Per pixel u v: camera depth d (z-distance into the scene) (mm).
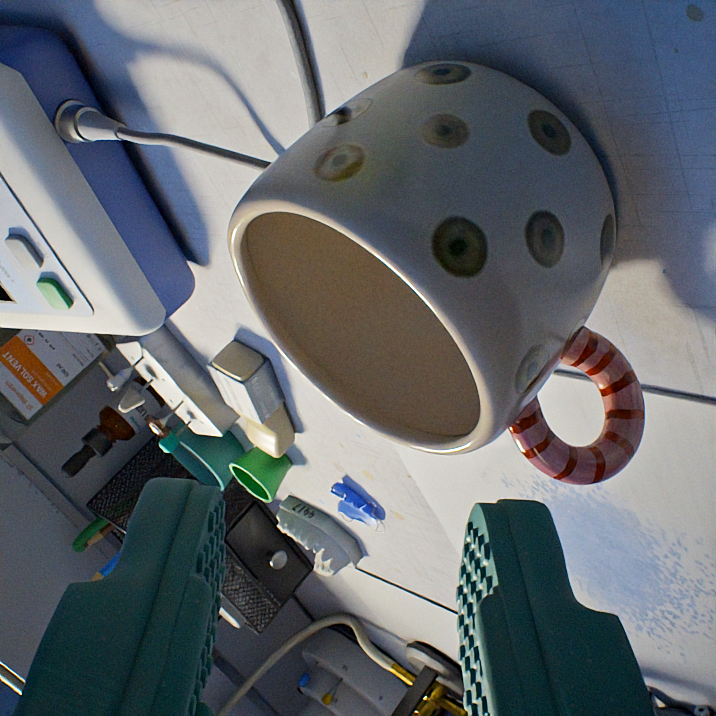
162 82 336
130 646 89
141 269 411
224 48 292
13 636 700
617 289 251
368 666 829
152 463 718
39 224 382
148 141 325
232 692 871
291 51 270
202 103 327
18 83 338
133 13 314
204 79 315
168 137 319
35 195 367
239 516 706
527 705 86
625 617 407
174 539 106
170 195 406
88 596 95
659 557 342
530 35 207
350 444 489
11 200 374
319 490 594
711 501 292
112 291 406
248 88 300
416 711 700
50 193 366
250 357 474
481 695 109
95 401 732
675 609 367
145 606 94
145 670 87
